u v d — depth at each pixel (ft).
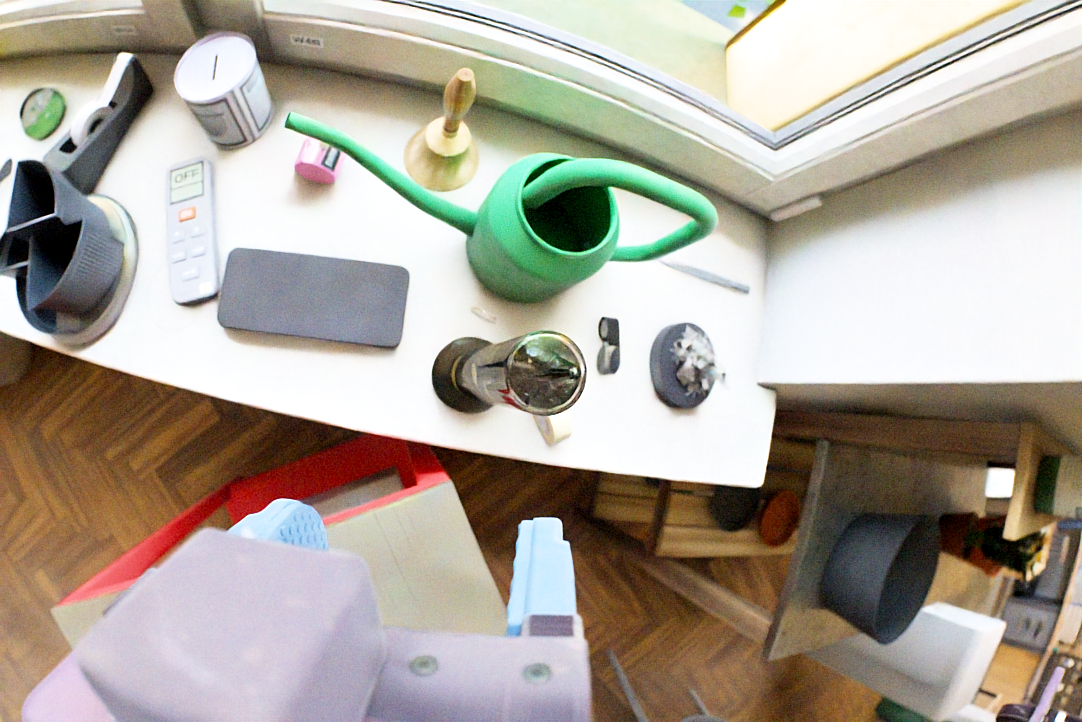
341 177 1.458
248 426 3.712
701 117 1.417
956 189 1.031
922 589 1.746
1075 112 0.528
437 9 1.153
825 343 1.584
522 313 1.624
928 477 2.289
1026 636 8.075
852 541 1.856
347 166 1.465
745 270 1.924
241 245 1.355
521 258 1.237
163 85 1.242
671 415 1.781
